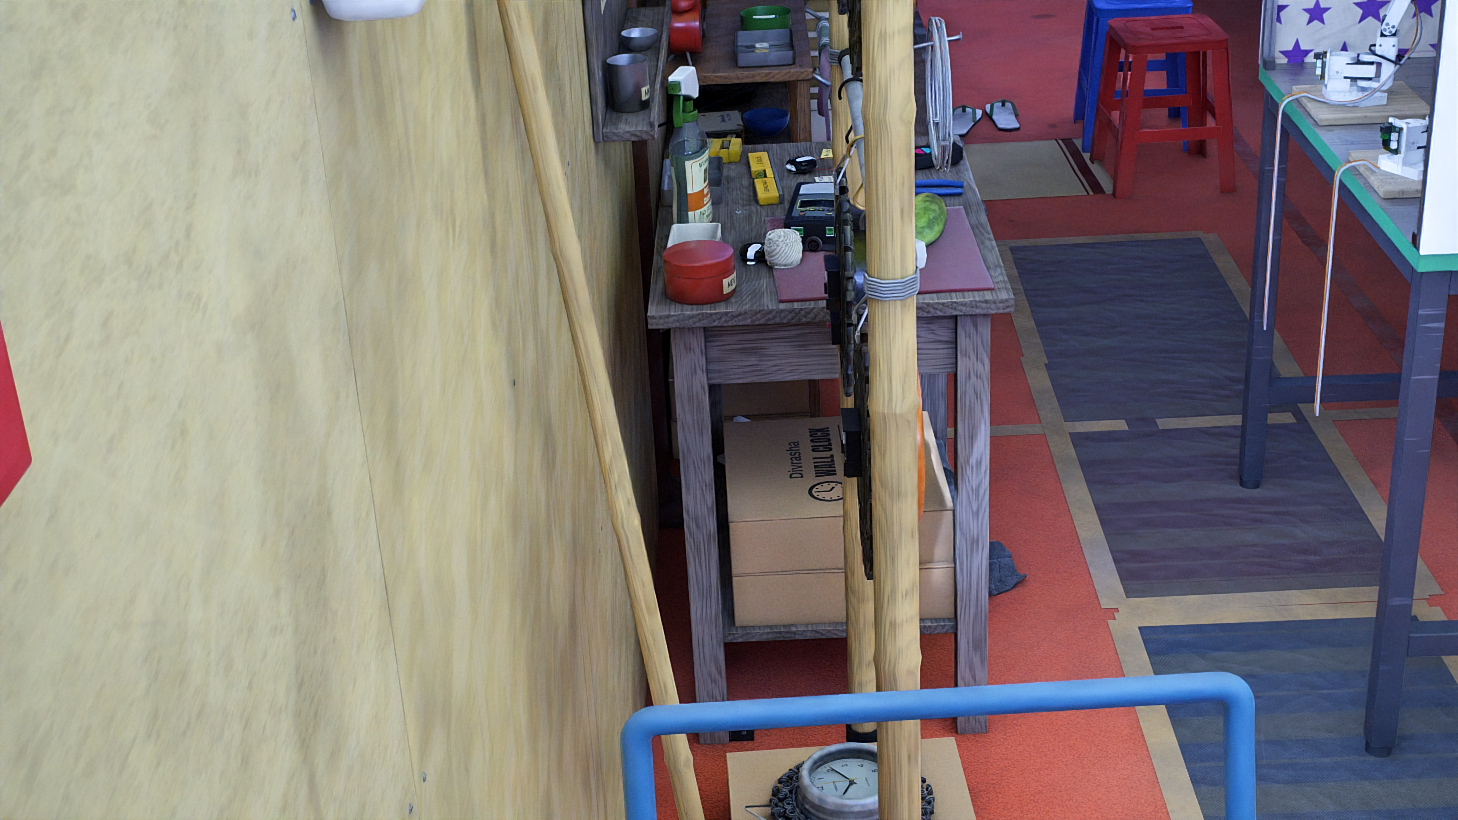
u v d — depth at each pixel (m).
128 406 0.718
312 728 0.973
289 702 0.930
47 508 0.634
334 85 1.088
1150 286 4.748
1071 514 3.739
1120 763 3.022
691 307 2.784
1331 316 4.532
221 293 0.846
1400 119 3.142
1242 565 3.538
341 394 1.071
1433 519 3.656
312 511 0.993
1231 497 3.770
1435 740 3.032
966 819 2.764
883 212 1.772
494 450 1.638
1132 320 4.567
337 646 1.035
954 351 2.842
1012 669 3.272
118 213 0.717
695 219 3.012
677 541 3.726
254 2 0.923
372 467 1.144
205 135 0.832
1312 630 3.332
